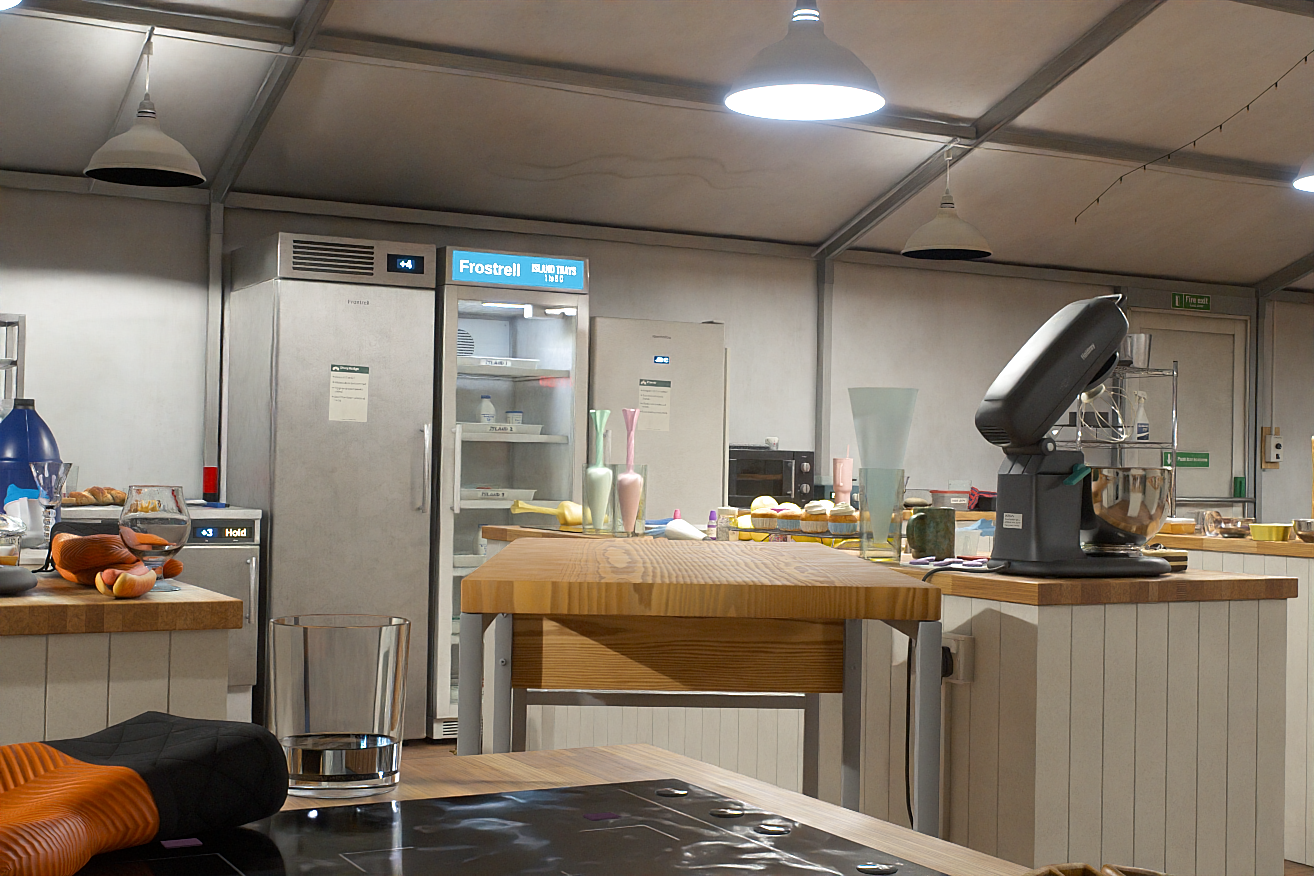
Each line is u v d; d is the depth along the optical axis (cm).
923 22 645.4
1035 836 289.4
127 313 677.7
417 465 651.2
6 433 343.9
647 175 734.2
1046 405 303.6
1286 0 661.6
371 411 642.5
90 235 671.4
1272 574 496.7
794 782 355.0
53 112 620.5
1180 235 886.1
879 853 80.9
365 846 80.3
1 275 654.9
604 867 77.0
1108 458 926.9
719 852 80.4
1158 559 312.8
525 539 270.7
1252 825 314.2
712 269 807.1
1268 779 316.3
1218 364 964.6
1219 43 695.5
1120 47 687.2
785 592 175.4
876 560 350.8
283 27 590.7
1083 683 294.7
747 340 816.3
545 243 765.6
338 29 596.4
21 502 312.4
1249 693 314.1
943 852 83.1
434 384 665.4
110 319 674.8
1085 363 307.5
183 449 687.8
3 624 209.2
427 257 653.9
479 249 664.3
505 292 669.1
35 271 661.0
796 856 79.9
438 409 662.2
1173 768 304.8
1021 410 301.5
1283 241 917.2
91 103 618.5
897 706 324.2
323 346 633.6
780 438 825.4
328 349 634.5
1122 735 299.0
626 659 232.1
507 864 77.2
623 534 458.6
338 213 715.6
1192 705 307.1
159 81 611.4
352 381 638.9
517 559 212.8
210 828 80.8
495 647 229.4
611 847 81.1
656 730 408.5
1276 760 317.3
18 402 347.6
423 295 652.7
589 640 232.0
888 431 855.7
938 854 82.7
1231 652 311.9
